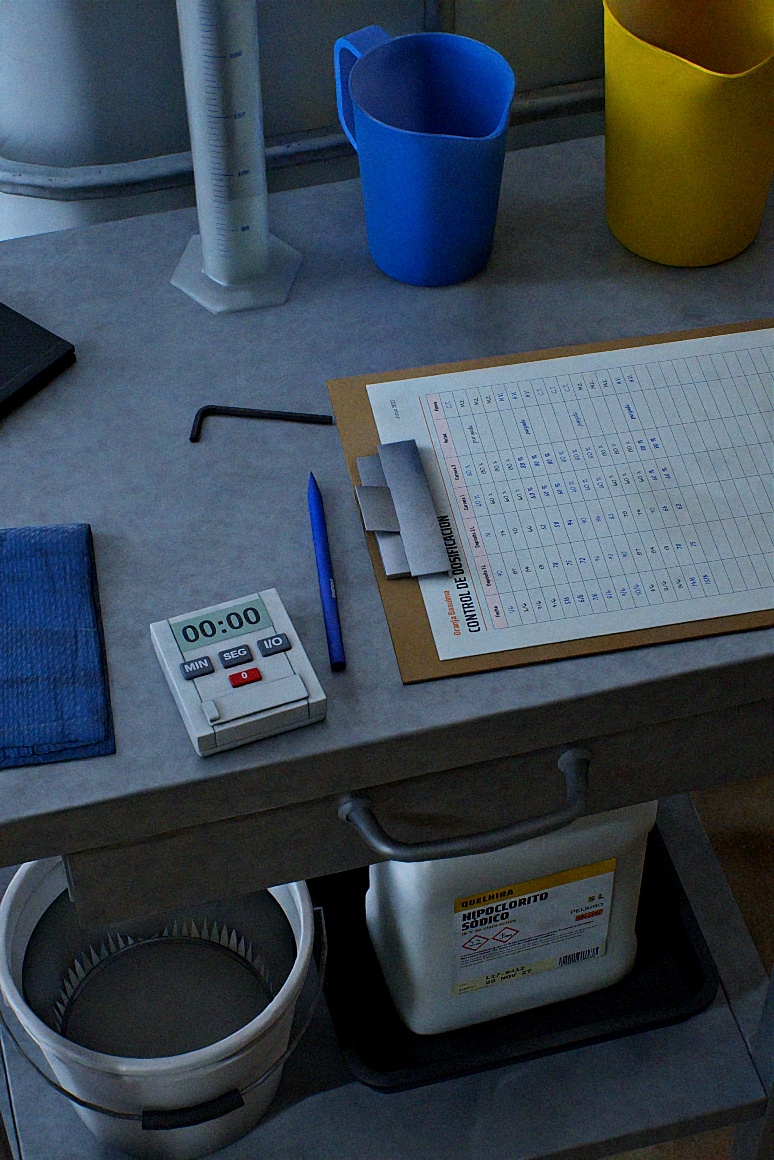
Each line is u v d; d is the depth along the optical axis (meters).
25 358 1.349
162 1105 1.584
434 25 1.470
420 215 1.357
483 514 1.280
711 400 1.337
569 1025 1.750
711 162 1.347
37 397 1.346
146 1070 1.521
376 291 1.405
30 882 1.629
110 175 1.480
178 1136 1.638
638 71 1.314
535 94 1.534
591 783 1.326
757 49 1.395
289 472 1.306
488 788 1.302
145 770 1.171
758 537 1.268
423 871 1.568
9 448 1.320
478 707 1.197
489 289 1.406
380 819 1.297
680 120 1.324
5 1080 1.726
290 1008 1.577
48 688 1.198
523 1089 1.720
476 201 1.360
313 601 1.244
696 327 1.383
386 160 1.333
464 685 1.206
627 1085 1.722
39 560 1.241
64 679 1.203
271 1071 1.602
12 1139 1.695
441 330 1.382
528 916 1.649
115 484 1.301
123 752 1.178
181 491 1.297
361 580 1.254
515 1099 1.714
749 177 1.368
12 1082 1.725
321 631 1.230
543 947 1.688
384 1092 1.706
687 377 1.350
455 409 1.333
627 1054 1.738
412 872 1.573
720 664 1.215
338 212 1.453
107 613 1.239
